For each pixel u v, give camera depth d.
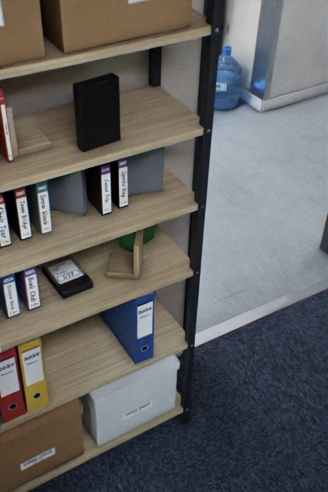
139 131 1.738
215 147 4.222
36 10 1.361
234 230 3.558
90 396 2.241
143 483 2.402
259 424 2.605
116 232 1.811
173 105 1.854
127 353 2.261
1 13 1.328
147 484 2.399
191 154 2.231
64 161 1.615
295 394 2.722
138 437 2.545
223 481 2.416
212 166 4.048
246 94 4.674
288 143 4.279
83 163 1.618
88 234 1.798
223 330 2.982
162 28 1.541
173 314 2.688
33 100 1.807
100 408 2.268
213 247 3.441
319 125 4.468
